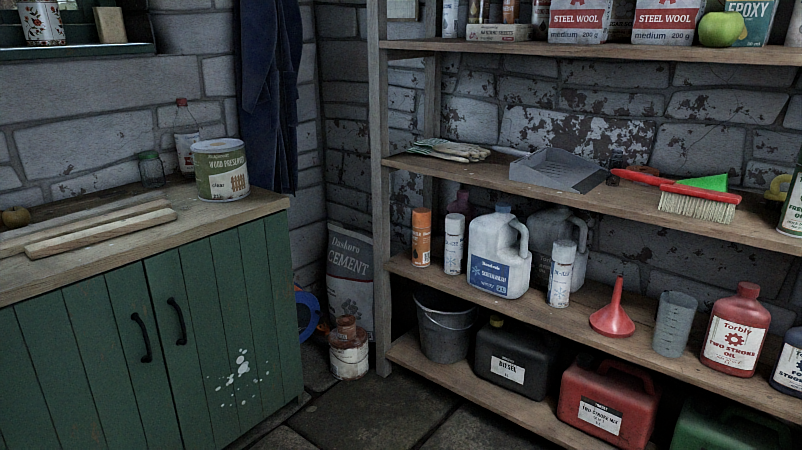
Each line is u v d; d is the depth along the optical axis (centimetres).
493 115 173.0
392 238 222.1
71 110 150.1
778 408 112.8
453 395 189.8
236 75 185.7
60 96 147.2
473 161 157.6
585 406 152.5
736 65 127.2
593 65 148.5
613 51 111.8
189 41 172.9
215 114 187.1
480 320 204.8
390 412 181.6
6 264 113.0
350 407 184.1
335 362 196.1
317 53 218.1
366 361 200.0
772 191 119.5
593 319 142.3
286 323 167.4
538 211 162.8
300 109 217.3
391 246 224.4
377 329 192.2
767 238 104.8
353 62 205.1
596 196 129.5
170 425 141.4
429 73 178.1
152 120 170.1
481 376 178.9
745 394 116.9
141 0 160.9
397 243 222.5
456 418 179.1
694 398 138.5
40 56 140.4
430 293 197.2
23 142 143.2
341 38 207.1
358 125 214.5
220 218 138.3
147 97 166.4
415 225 171.5
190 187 163.6
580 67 150.9
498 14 161.6
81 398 120.0
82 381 119.3
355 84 208.4
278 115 193.8
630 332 137.6
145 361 128.9
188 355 140.5
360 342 194.6
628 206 122.6
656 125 143.5
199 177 149.0
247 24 173.8
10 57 135.3
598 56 114.1
